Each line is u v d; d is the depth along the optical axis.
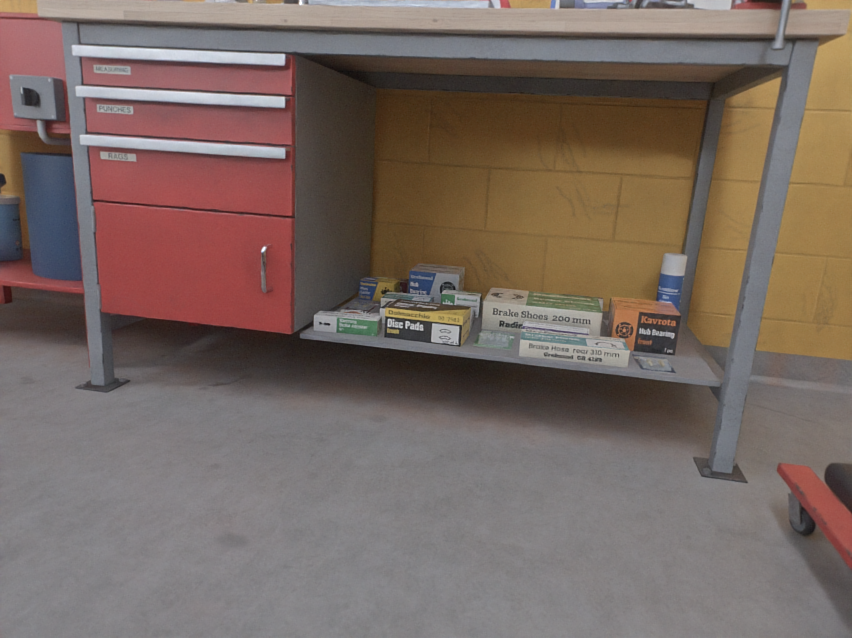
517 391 1.804
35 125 1.651
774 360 1.993
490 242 2.084
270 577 0.966
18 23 1.595
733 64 1.204
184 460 1.304
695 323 2.014
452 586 0.970
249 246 1.480
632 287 2.027
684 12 1.168
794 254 1.912
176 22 1.366
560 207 2.014
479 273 2.115
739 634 0.910
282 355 1.996
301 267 1.528
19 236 2.106
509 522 1.149
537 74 1.815
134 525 1.078
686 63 1.219
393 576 0.984
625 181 1.958
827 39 1.173
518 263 2.082
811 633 0.923
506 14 1.228
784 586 1.023
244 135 1.420
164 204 1.499
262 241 1.471
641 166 1.939
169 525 1.083
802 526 1.164
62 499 1.144
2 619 0.860
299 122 1.428
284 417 1.538
